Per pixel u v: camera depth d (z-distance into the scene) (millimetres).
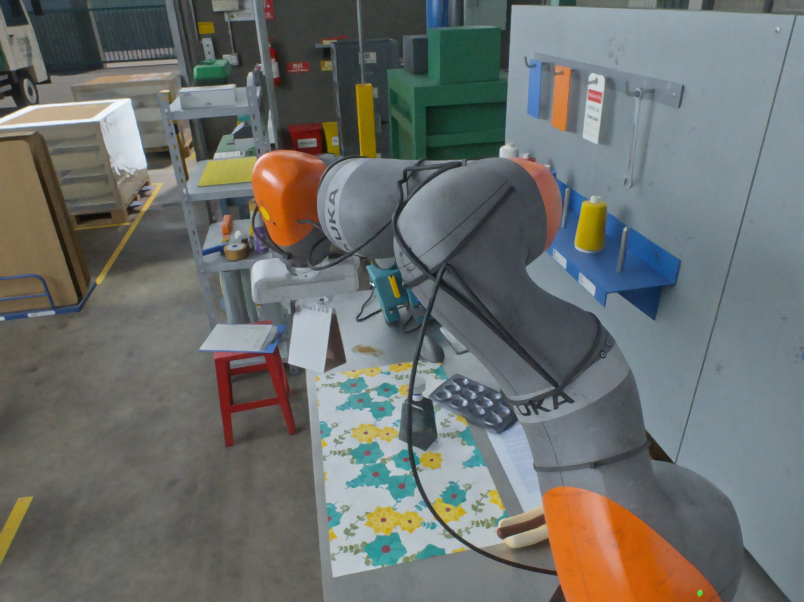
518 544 1069
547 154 1598
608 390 566
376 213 694
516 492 1221
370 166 717
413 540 1122
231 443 2581
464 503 1199
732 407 982
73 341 3441
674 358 1131
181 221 5259
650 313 1170
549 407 575
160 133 7380
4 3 10495
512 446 1345
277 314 3061
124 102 5686
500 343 565
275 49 6215
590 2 6616
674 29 1009
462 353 1698
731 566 560
